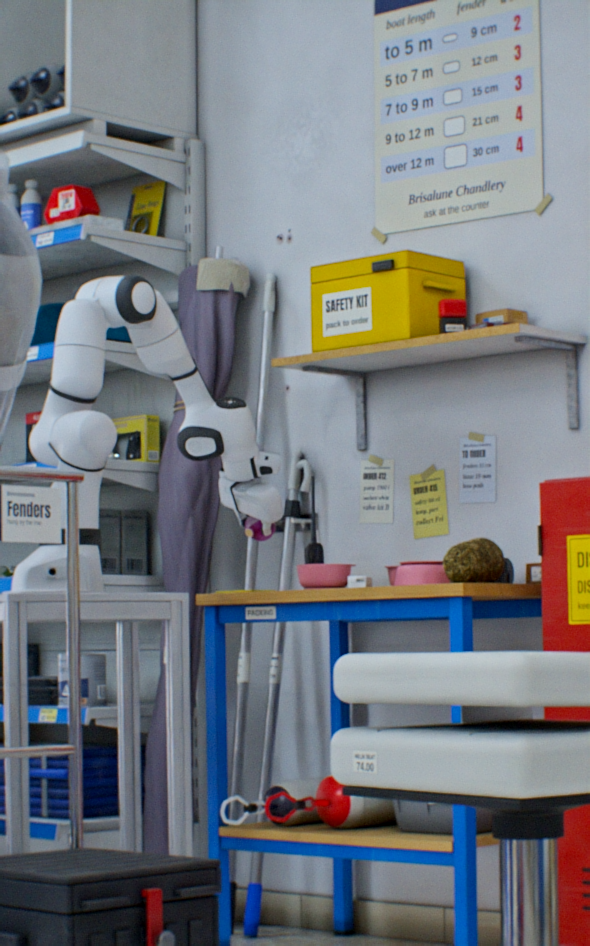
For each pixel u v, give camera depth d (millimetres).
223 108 5307
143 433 5265
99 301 4486
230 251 5262
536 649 4547
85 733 5480
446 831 4228
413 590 4161
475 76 4738
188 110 5341
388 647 4839
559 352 4544
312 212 5074
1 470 3687
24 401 5720
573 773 2265
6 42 5452
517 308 4629
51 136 5200
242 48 5271
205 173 5340
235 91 5280
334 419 4990
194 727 5190
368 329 4611
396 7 4913
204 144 5340
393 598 4214
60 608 4185
